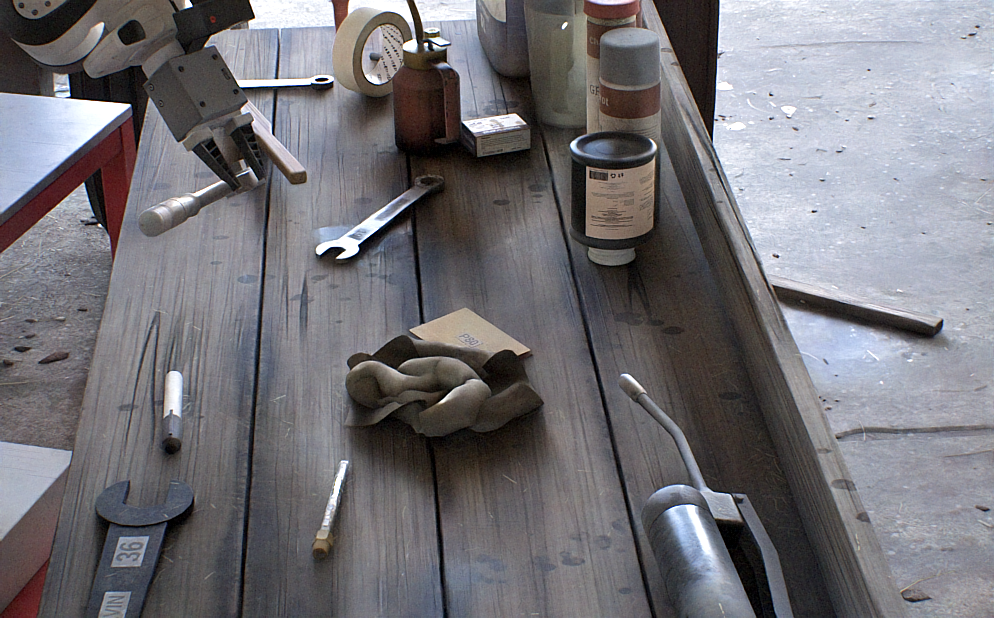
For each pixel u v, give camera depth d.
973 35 5.357
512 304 2.159
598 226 2.193
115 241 2.908
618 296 2.169
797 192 4.508
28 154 2.697
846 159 4.662
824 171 4.605
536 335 2.097
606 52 2.225
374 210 2.376
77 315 4.063
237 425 1.950
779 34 5.395
